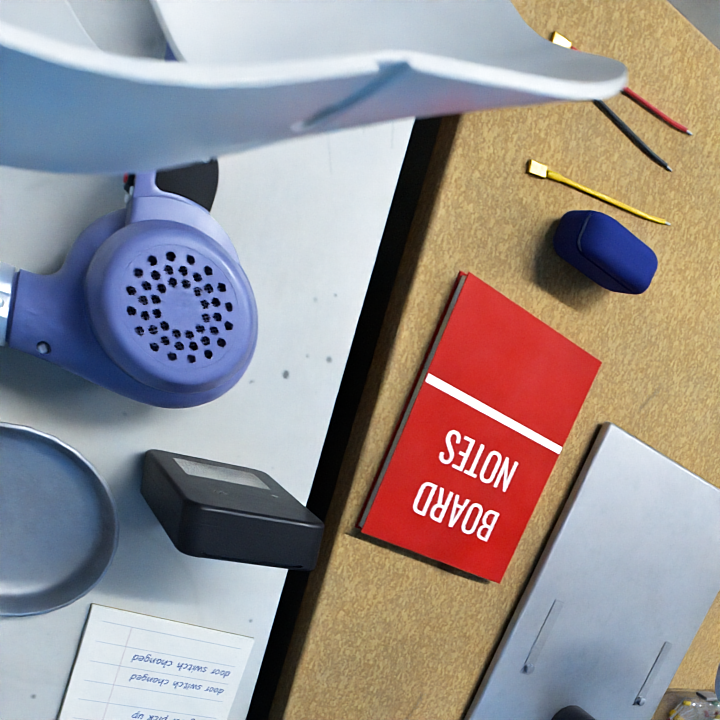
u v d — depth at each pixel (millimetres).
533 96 95
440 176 467
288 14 151
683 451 651
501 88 90
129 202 360
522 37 152
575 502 599
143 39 377
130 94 71
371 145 446
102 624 478
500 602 620
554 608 632
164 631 499
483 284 491
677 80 512
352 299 476
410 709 620
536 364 534
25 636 463
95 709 497
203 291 354
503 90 91
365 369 531
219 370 368
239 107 78
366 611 562
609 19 474
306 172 436
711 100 530
